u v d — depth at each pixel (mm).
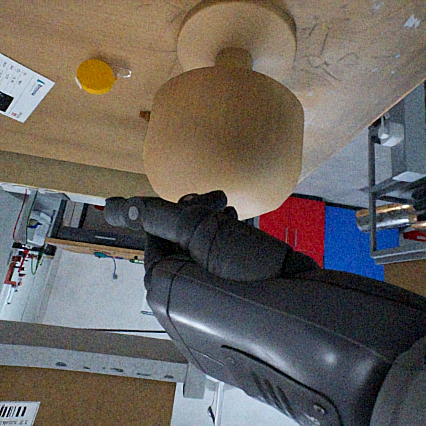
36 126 685
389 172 2500
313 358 84
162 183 309
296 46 367
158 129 295
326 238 3180
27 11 392
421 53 373
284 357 90
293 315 89
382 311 83
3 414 497
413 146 1168
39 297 7070
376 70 401
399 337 78
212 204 185
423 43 361
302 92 458
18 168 950
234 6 324
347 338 81
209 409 1173
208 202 185
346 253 3158
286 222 3078
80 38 418
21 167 952
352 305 86
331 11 333
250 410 3062
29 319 6763
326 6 328
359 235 3225
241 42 361
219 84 277
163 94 309
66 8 377
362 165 2446
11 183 937
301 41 372
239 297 102
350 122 512
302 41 372
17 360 507
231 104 271
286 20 339
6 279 5189
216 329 107
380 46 367
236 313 102
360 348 79
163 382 528
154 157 298
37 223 5500
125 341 657
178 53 397
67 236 2663
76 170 966
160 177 302
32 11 391
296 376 87
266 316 95
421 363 72
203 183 283
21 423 496
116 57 442
